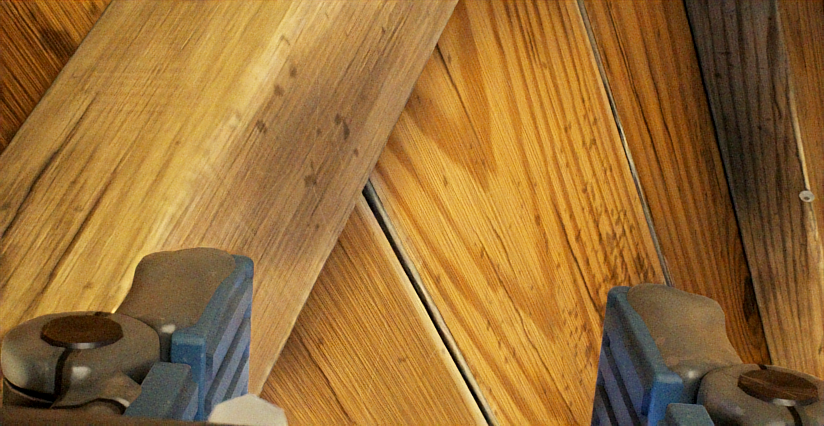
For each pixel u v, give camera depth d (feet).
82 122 0.677
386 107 0.770
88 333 0.409
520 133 1.283
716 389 0.411
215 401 0.441
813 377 0.427
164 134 0.647
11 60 0.692
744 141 1.872
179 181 0.618
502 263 1.268
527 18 1.277
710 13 1.703
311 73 0.697
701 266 1.878
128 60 0.701
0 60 0.686
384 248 1.061
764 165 1.896
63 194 0.642
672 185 1.729
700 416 0.397
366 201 1.035
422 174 1.109
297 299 0.701
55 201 0.640
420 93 1.096
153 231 0.601
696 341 0.452
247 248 0.657
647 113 1.617
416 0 0.792
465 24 1.160
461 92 1.163
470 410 1.228
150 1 0.733
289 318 0.695
